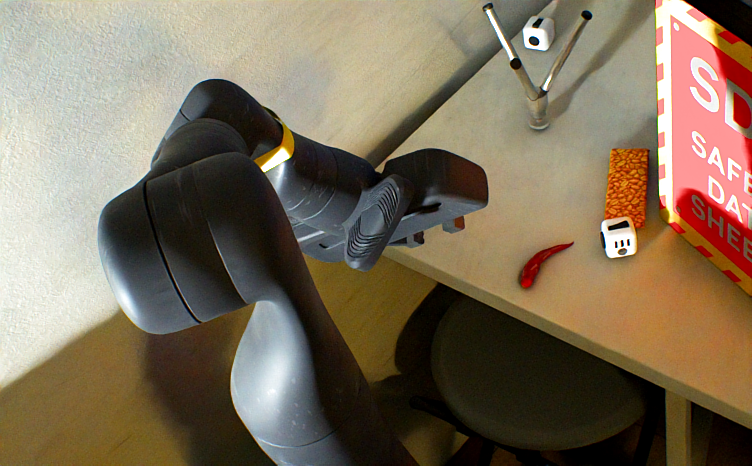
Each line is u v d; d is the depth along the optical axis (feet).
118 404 4.846
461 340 5.900
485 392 5.674
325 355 2.960
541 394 5.624
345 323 5.813
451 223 4.279
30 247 4.253
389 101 5.485
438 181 3.976
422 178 3.991
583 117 5.379
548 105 5.465
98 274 4.533
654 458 7.073
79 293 4.494
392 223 3.915
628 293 4.687
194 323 2.675
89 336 4.605
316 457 3.187
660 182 4.790
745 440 7.063
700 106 4.315
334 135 5.279
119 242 2.576
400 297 6.089
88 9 4.095
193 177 2.619
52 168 4.208
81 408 4.702
